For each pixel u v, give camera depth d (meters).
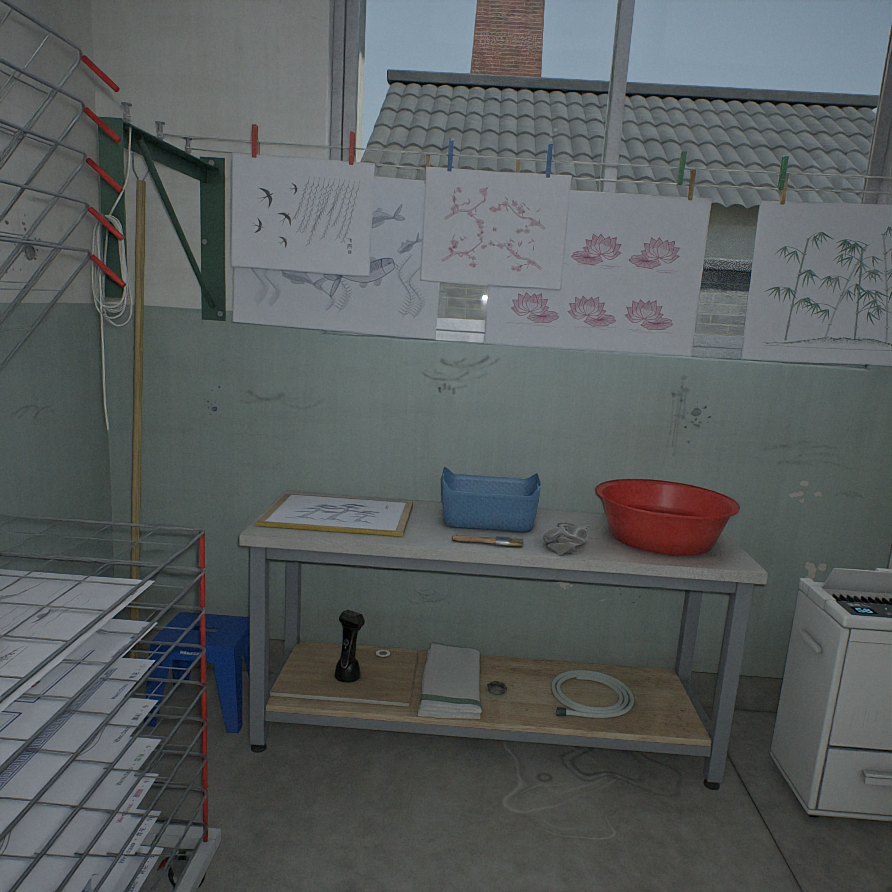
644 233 1.816
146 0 1.909
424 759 1.917
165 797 1.715
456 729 1.868
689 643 2.148
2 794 0.919
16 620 1.061
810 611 1.801
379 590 2.231
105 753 1.128
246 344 2.089
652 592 2.193
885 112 1.976
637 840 1.671
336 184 1.670
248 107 1.954
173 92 1.954
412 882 1.511
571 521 2.034
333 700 1.916
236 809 1.690
